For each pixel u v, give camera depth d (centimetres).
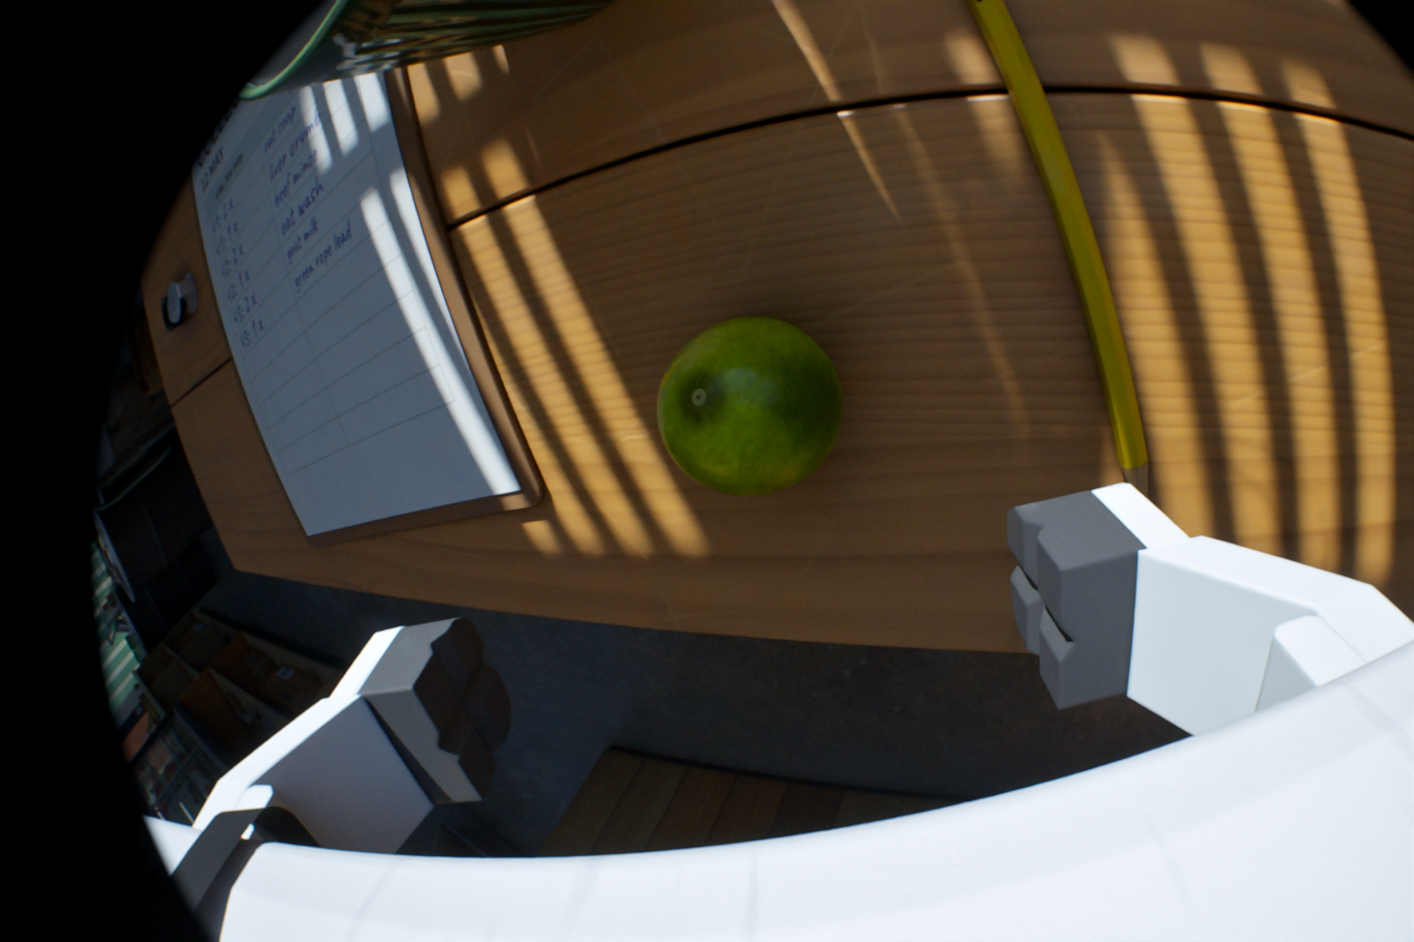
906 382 16.9
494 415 21.0
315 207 17.9
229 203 18.8
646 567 23.1
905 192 14.2
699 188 15.4
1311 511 15.2
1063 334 15.1
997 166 13.3
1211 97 11.2
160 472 144.1
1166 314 14.0
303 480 27.4
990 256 14.5
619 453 20.7
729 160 14.8
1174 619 5.9
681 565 22.6
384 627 196.0
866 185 14.4
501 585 26.4
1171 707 6.3
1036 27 11.0
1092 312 13.9
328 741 5.6
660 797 163.8
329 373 22.5
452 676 7.2
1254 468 15.2
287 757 5.1
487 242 17.7
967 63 12.0
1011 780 143.9
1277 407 14.1
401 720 6.3
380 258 18.5
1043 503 7.3
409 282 18.8
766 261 16.1
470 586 27.2
